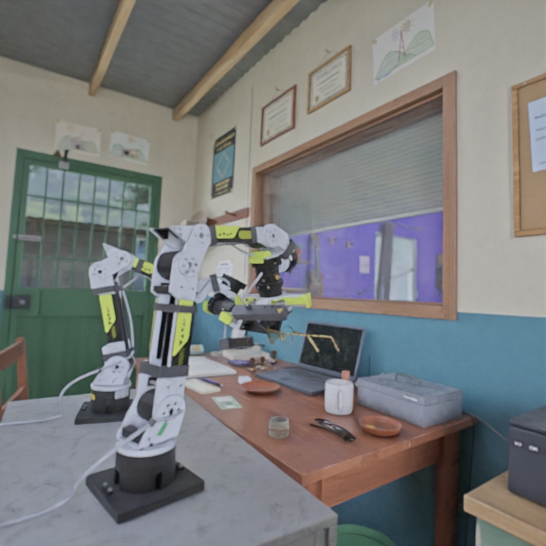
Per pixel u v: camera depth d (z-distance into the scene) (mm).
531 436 649
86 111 2622
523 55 1056
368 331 1460
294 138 1960
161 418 581
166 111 2960
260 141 2215
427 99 1328
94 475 603
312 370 1565
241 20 1967
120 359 924
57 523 498
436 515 1088
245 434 900
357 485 881
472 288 1137
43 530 482
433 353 1226
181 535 483
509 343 1038
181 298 627
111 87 2703
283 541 491
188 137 3061
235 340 927
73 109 2574
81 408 932
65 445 744
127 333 977
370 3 1569
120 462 565
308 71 1898
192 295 646
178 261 623
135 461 557
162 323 665
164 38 2139
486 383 1081
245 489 602
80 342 2567
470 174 1166
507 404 1031
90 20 2009
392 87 1444
